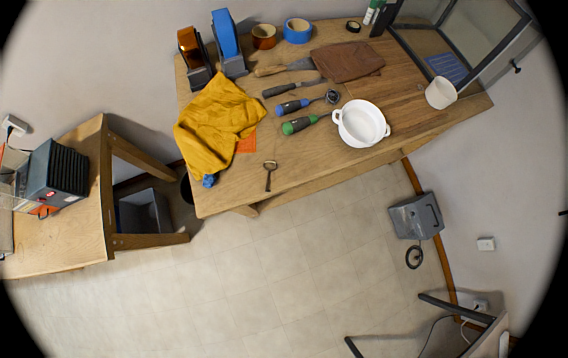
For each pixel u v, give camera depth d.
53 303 0.949
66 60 0.387
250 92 0.537
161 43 0.537
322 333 1.054
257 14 0.575
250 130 0.496
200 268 1.184
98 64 0.476
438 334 0.984
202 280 1.159
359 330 1.052
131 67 0.560
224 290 1.144
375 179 1.389
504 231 0.636
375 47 0.612
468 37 0.595
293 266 1.201
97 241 0.486
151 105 0.771
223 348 1.010
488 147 0.689
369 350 0.996
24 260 0.417
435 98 0.485
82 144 0.595
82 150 0.586
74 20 0.307
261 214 1.306
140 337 0.986
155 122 0.882
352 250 1.232
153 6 0.413
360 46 0.575
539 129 0.387
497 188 0.670
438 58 0.622
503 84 0.513
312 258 1.218
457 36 0.651
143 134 0.922
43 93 0.412
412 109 0.529
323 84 0.549
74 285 1.051
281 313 1.102
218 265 1.195
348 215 1.307
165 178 1.252
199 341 1.018
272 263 1.207
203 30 0.561
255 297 1.134
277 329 1.066
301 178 0.460
